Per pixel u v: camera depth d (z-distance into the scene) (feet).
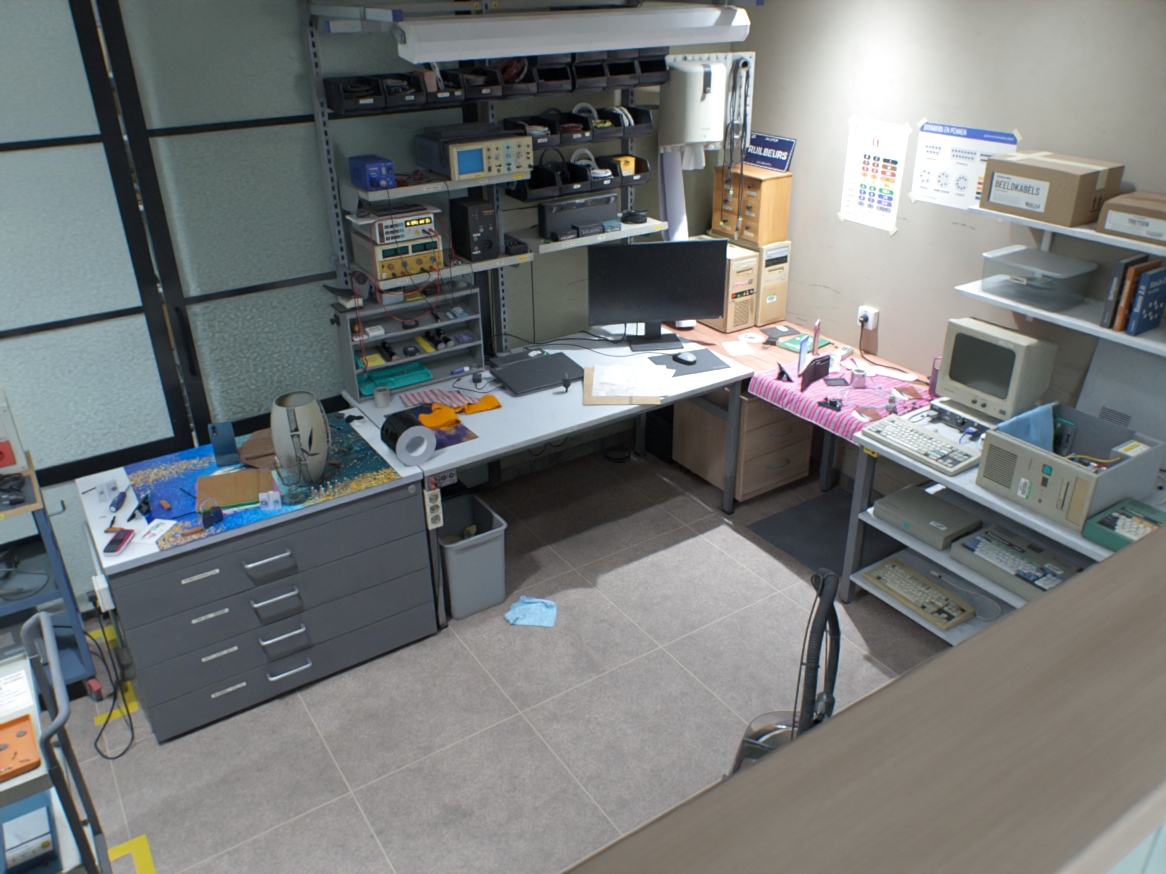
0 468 9.827
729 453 13.454
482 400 11.938
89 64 9.587
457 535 12.334
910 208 12.214
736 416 13.172
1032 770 1.498
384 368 12.492
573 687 10.608
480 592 11.730
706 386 12.385
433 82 10.883
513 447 10.951
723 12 10.830
